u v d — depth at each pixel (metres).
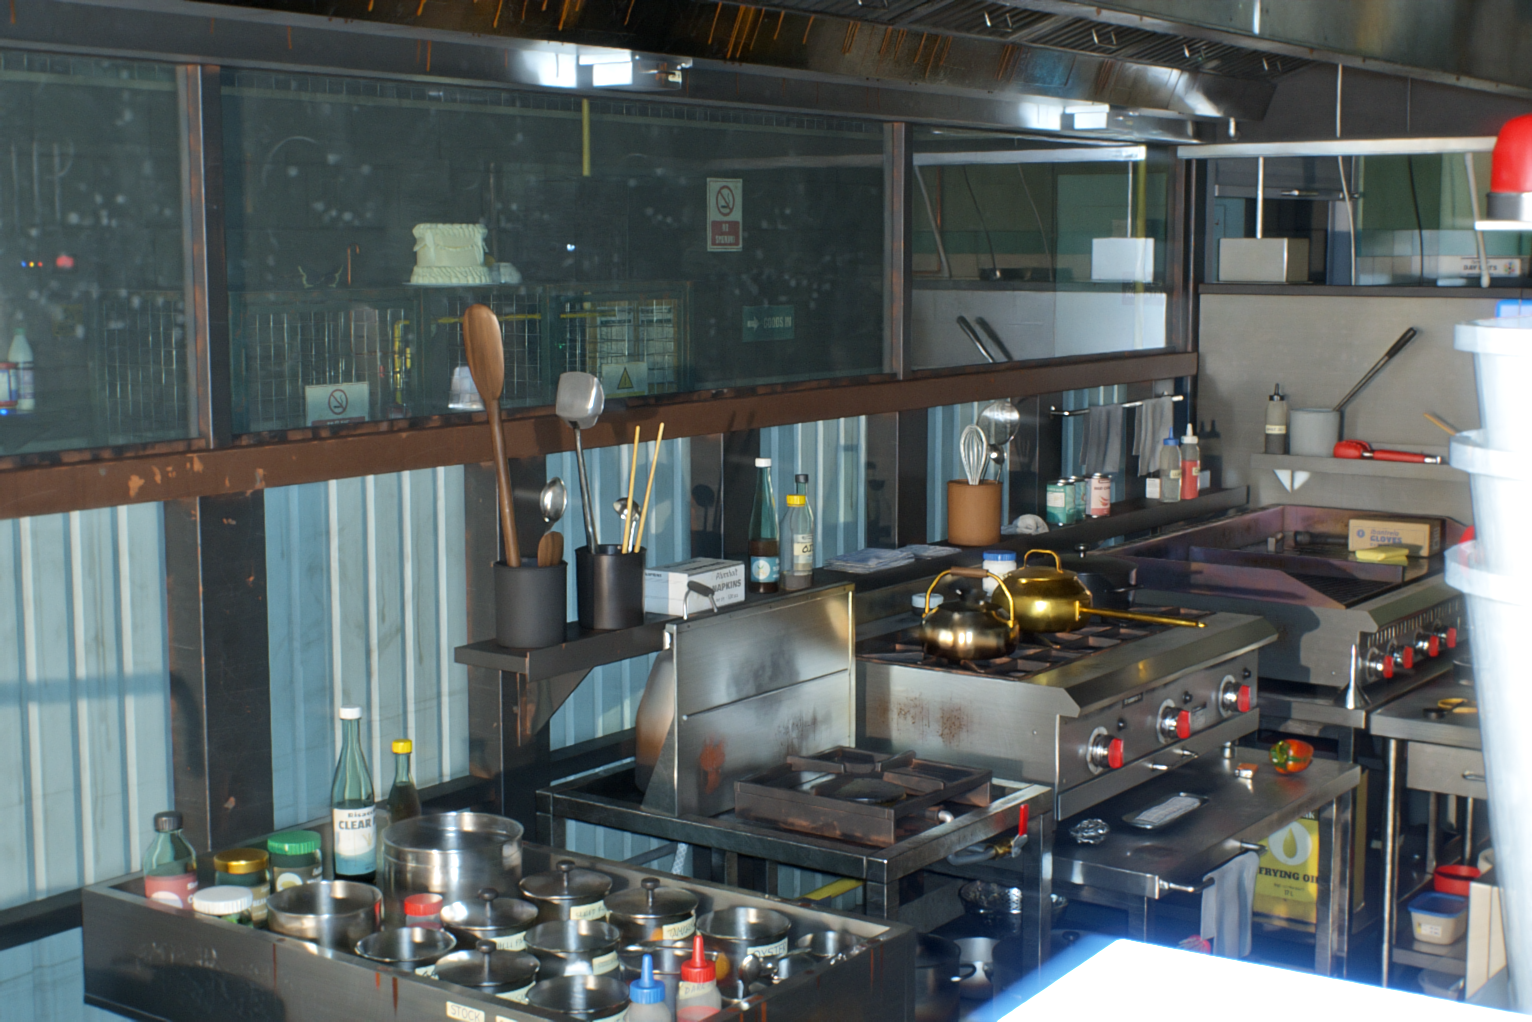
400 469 3.770
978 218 9.352
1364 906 5.199
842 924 2.867
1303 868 5.061
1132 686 4.053
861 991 2.727
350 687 3.849
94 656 3.393
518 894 3.072
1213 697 4.469
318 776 3.801
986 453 5.322
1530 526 1.539
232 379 5.770
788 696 3.908
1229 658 4.521
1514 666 4.653
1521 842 6.283
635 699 4.520
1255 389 6.382
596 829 4.464
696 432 4.459
